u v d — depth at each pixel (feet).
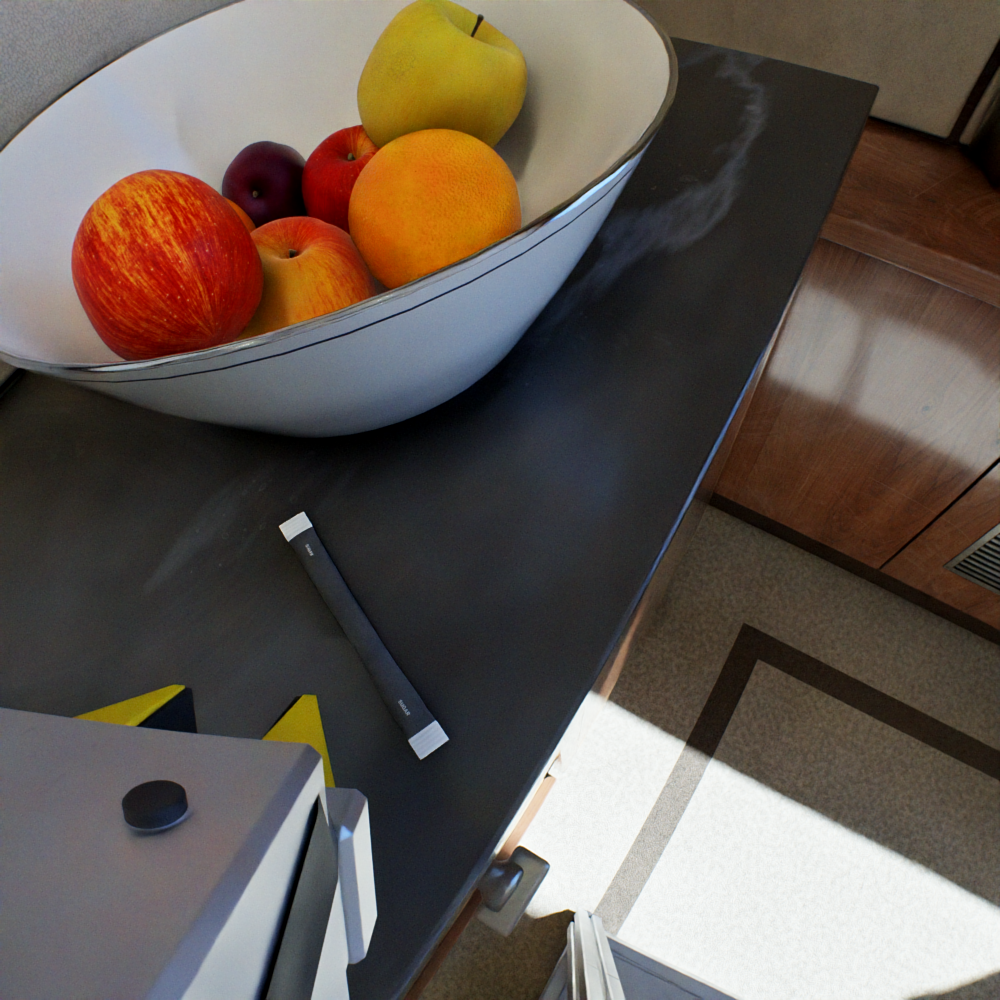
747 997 2.425
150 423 0.937
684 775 3.016
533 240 0.477
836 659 3.210
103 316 0.569
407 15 0.736
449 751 0.644
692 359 0.880
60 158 0.809
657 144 1.180
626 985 2.170
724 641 3.351
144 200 0.548
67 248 0.802
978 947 2.388
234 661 0.720
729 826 2.853
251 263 0.643
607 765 3.091
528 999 2.538
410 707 0.653
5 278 0.668
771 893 2.655
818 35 1.854
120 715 0.355
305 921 0.174
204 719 0.685
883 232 1.675
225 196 0.904
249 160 0.872
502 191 0.748
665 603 3.506
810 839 2.758
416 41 0.728
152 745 0.199
